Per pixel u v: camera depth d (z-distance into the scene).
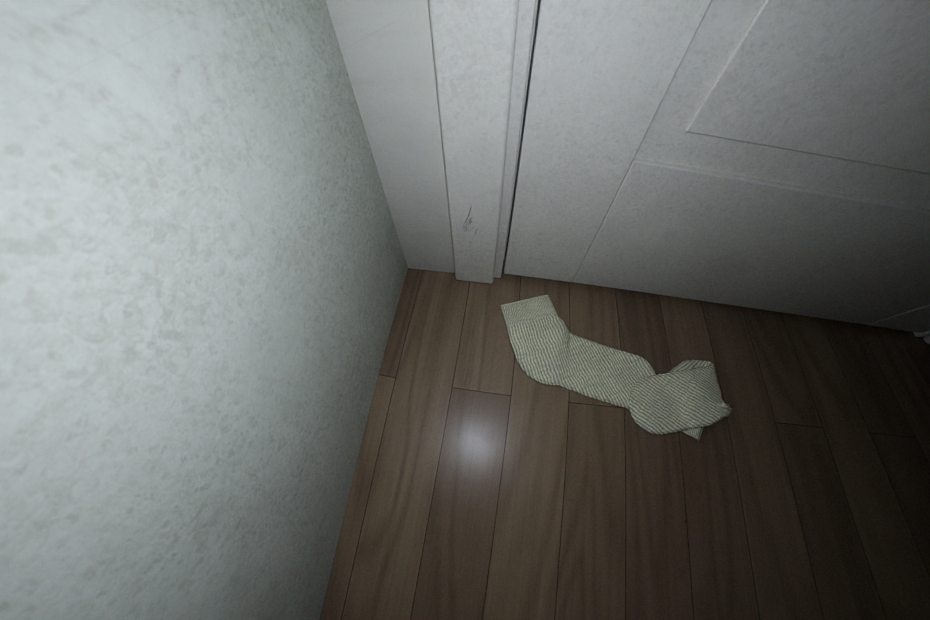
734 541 0.273
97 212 0.080
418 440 0.365
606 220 0.322
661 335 0.407
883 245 0.244
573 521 0.304
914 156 0.171
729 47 0.156
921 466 0.279
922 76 0.133
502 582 0.280
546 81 0.203
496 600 0.271
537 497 0.321
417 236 0.415
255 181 0.151
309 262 0.220
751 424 0.332
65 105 0.067
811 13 0.127
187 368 0.123
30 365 0.067
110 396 0.090
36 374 0.069
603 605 0.260
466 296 0.462
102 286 0.085
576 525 0.302
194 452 0.128
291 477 0.216
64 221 0.072
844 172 0.201
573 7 0.156
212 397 0.139
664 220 0.299
